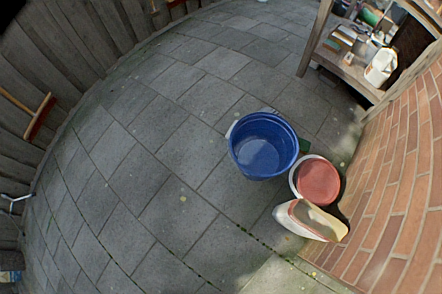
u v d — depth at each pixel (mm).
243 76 935
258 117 644
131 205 768
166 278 686
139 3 702
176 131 853
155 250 718
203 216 755
